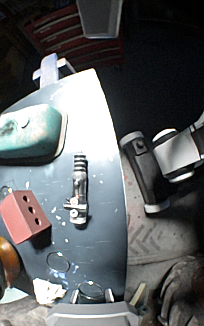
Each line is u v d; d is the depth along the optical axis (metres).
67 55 0.659
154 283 0.744
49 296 0.160
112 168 0.162
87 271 0.171
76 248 0.179
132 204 0.878
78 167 0.161
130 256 0.860
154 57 0.694
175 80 0.651
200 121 0.167
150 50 0.691
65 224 0.186
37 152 0.185
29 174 0.214
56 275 0.192
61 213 0.189
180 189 0.602
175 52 0.543
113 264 0.157
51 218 0.196
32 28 0.325
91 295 0.166
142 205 0.848
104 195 0.166
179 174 0.292
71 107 0.186
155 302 0.700
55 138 0.178
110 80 0.926
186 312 0.180
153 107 0.790
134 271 0.833
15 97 1.444
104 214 0.165
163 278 0.716
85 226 0.175
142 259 0.818
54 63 0.236
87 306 0.099
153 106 0.789
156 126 0.794
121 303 0.094
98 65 0.792
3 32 0.681
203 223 0.615
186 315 0.166
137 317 0.070
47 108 0.156
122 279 0.149
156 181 0.653
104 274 0.161
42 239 0.203
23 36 0.963
